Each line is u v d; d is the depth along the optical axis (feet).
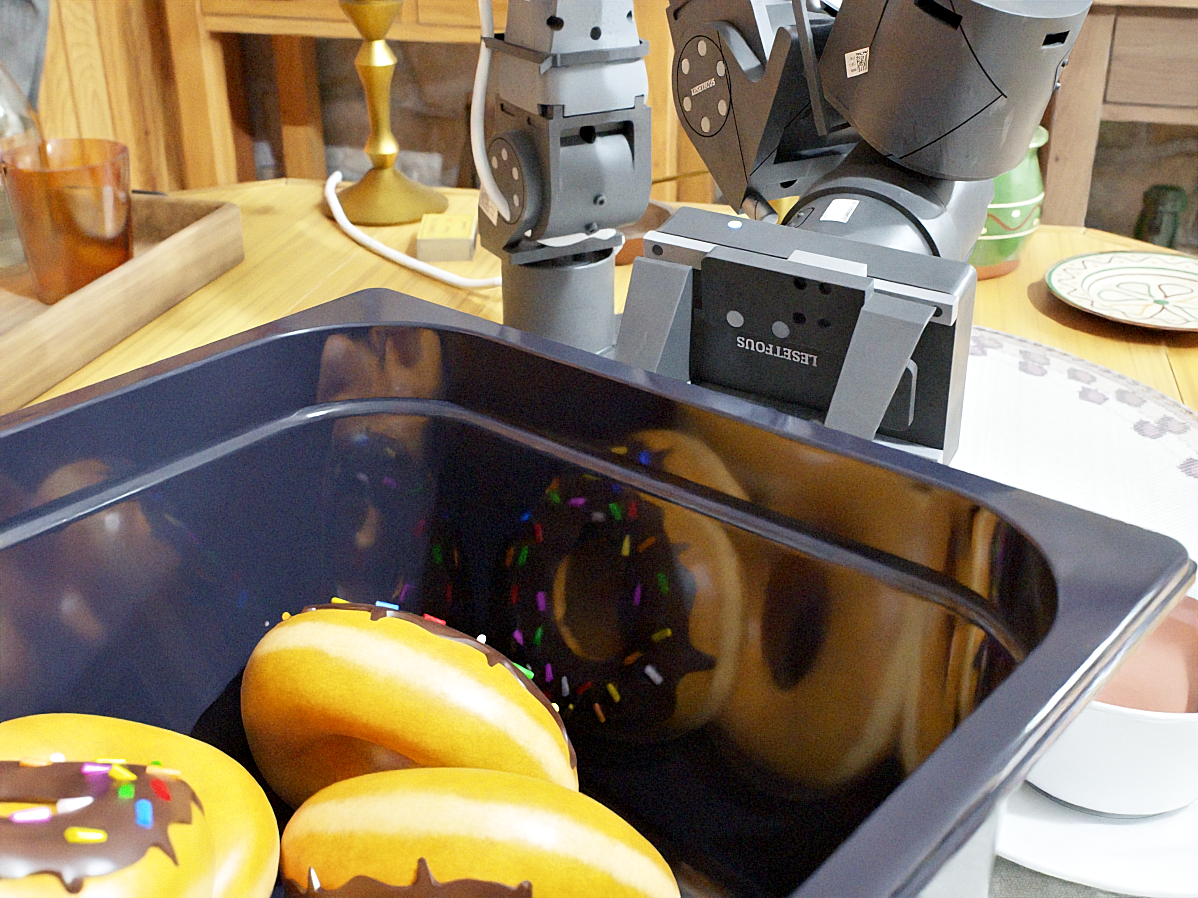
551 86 2.196
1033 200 2.933
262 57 9.097
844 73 1.562
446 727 1.217
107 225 3.161
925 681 1.138
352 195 3.402
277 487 1.402
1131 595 0.946
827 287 1.358
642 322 1.414
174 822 0.858
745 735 1.290
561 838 1.064
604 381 1.286
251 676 1.285
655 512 1.274
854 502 1.150
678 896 1.179
